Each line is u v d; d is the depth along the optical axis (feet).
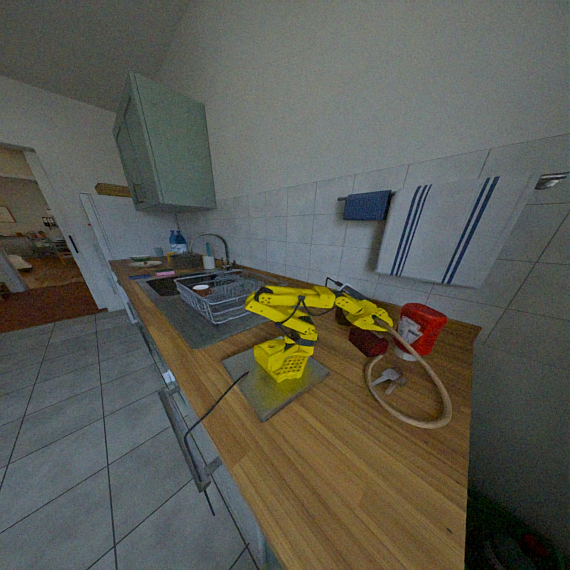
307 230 2.571
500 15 1.119
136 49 3.634
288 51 2.045
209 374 1.218
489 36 1.165
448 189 1.331
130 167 4.208
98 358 4.680
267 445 0.825
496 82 1.195
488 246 1.268
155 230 5.760
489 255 1.277
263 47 2.235
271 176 2.739
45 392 3.706
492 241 1.248
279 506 0.644
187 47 3.207
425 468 0.754
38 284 10.395
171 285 3.629
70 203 5.661
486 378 1.674
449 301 1.698
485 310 1.547
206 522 2.106
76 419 3.201
